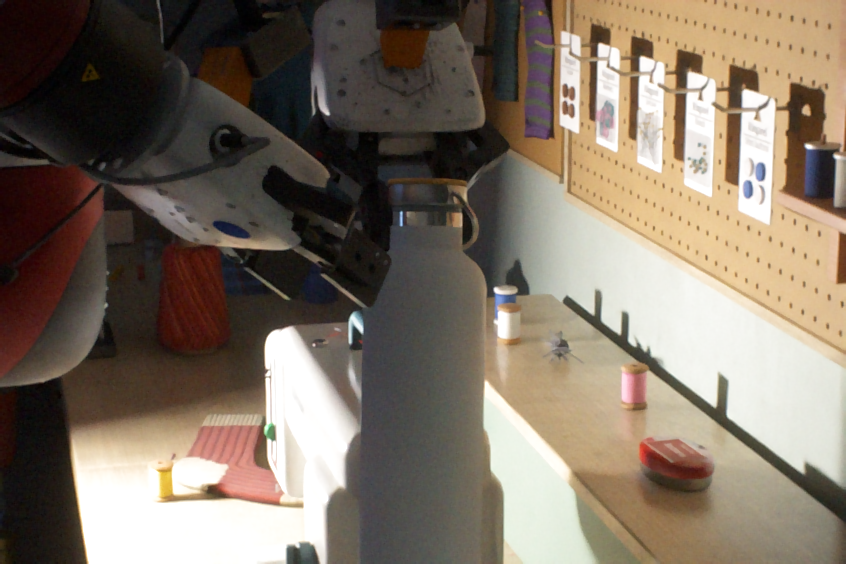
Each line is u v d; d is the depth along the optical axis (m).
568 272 2.377
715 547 1.526
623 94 2.086
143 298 3.028
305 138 1.124
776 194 1.696
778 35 1.672
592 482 1.682
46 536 4.096
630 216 2.090
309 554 1.438
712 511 1.608
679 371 2.009
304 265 1.057
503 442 1.958
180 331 2.669
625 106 2.082
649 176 2.019
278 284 1.044
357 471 1.388
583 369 2.040
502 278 2.687
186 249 2.665
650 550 1.521
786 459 1.747
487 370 2.038
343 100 1.118
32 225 1.499
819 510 1.610
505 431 1.948
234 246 0.990
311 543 1.457
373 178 1.114
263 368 2.624
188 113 0.904
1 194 1.503
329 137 1.159
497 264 2.710
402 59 1.136
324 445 1.460
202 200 0.931
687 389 1.989
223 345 2.744
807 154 1.500
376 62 1.137
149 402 2.467
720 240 1.833
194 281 2.660
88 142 0.886
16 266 1.489
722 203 1.822
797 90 1.639
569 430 1.830
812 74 1.608
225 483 2.122
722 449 1.771
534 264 2.524
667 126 1.957
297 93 4.348
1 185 1.503
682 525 1.576
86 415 2.412
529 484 1.870
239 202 0.924
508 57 2.526
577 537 1.723
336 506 1.391
